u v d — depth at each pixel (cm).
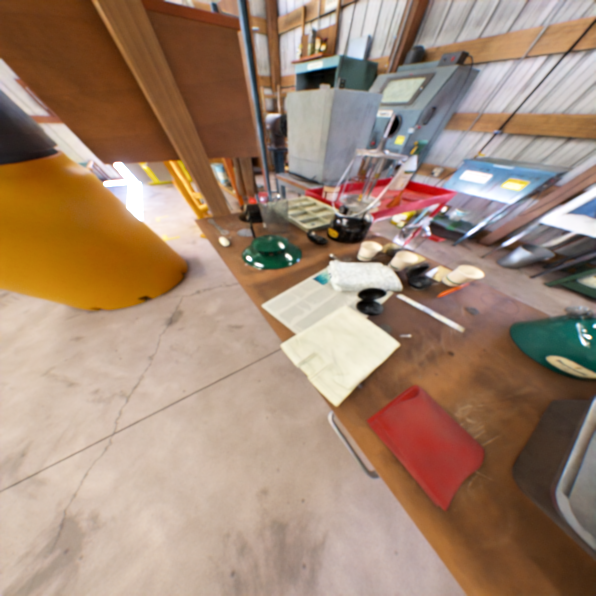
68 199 70.8
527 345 31.1
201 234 187.8
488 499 19.1
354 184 95.5
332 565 53.4
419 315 36.9
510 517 18.3
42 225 67.2
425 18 150.3
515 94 137.2
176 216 227.4
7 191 58.1
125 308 120.1
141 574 51.5
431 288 43.1
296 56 255.6
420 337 33.2
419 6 142.3
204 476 65.7
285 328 33.8
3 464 66.5
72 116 43.4
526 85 132.4
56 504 60.1
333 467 68.4
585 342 25.2
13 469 65.6
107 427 75.0
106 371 91.0
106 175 305.8
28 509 59.2
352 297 39.9
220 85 50.5
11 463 66.7
